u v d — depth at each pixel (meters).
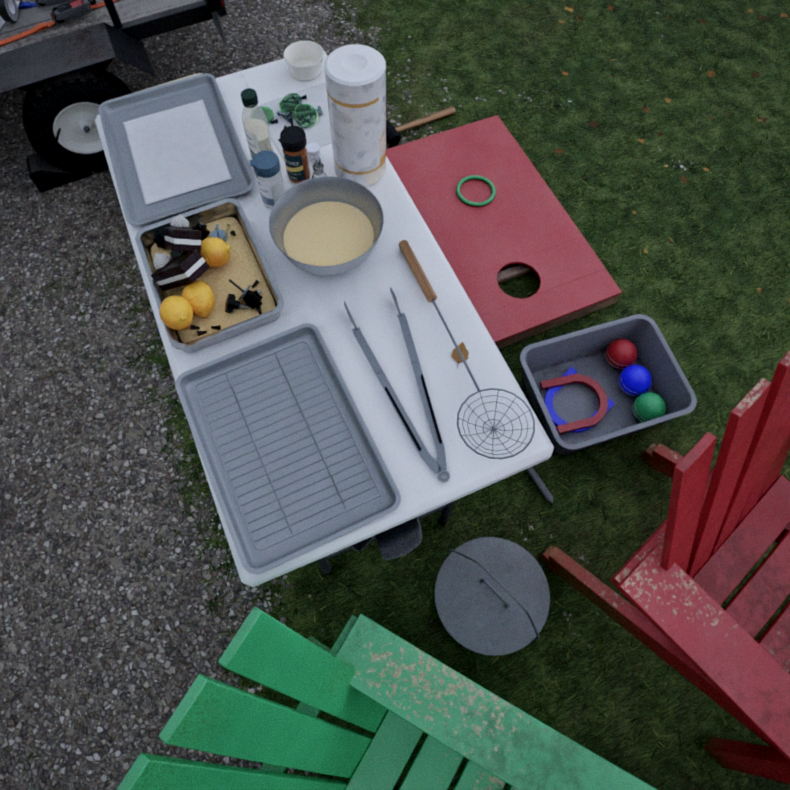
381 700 1.126
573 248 2.166
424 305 1.280
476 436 1.165
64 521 1.832
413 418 1.178
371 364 1.206
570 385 2.024
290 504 1.081
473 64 2.650
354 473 1.130
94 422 1.962
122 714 1.621
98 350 2.067
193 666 1.674
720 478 1.069
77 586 1.756
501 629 1.448
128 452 1.922
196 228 1.292
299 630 1.717
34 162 2.275
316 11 2.791
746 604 1.388
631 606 1.571
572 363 2.057
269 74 1.558
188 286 1.202
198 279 1.280
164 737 0.753
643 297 2.170
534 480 1.879
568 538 1.825
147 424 1.961
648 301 2.163
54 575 1.767
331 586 1.766
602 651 1.699
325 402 1.187
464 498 1.873
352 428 1.166
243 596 1.752
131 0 2.166
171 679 1.660
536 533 1.832
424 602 1.750
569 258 2.149
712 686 1.399
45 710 1.621
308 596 1.752
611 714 1.631
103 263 2.211
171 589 1.757
